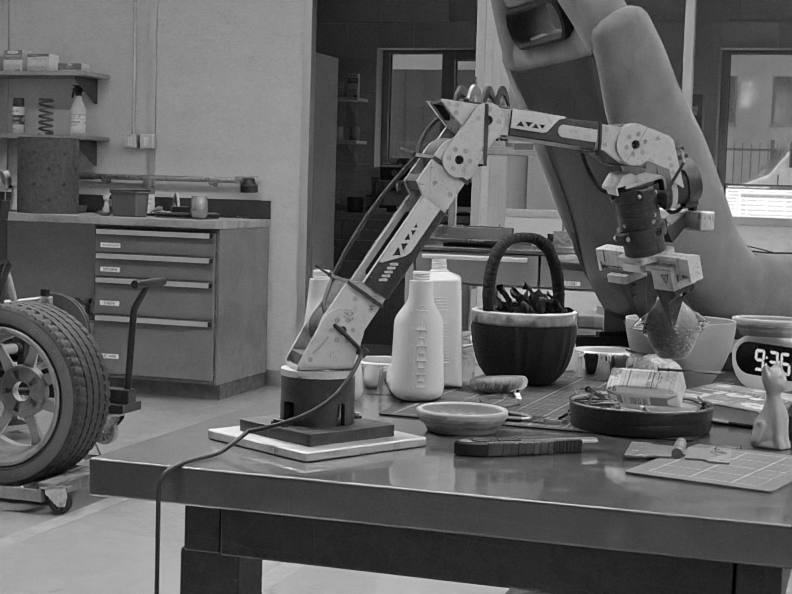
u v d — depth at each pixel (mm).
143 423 6608
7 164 8372
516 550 1662
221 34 7914
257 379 7827
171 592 3918
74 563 4182
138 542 4446
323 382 1813
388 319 9944
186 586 1823
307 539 1741
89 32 8160
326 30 10574
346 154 10587
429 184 1852
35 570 4096
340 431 1797
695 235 2669
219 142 7958
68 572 4085
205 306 7308
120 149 8147
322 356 1823
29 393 5375
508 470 1718
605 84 2618
